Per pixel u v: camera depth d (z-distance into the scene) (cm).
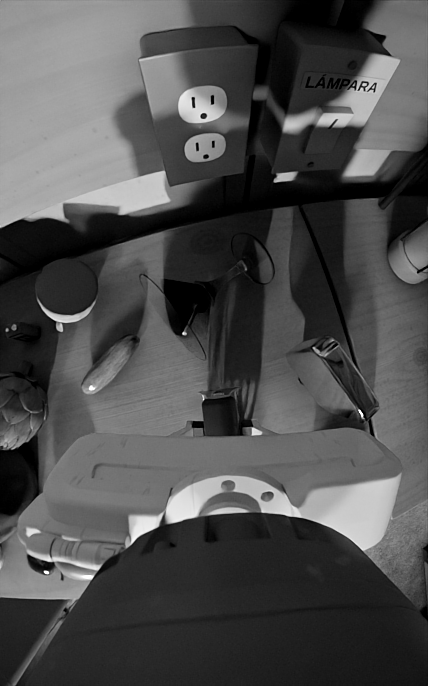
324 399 26.9
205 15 10.0
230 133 16.4
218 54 10.2
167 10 9.2
